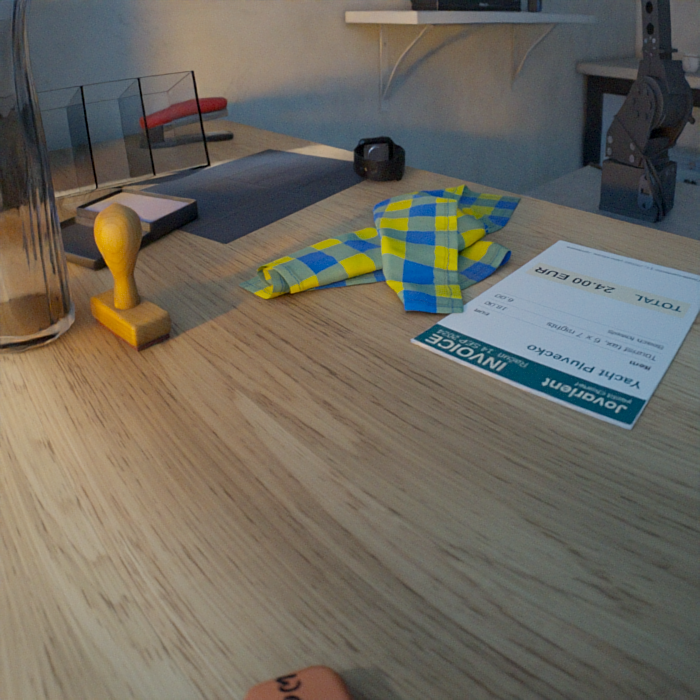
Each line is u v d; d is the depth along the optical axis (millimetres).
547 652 156
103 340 355
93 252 485
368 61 1390
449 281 442
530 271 457
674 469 236
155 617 168
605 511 219
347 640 168
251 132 991
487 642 164
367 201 637
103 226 343
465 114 1671
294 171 753
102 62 956
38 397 287
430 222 516
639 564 187
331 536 217
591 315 385
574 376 318
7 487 216
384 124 1454
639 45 2467
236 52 1144
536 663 153
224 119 1112
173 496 232
